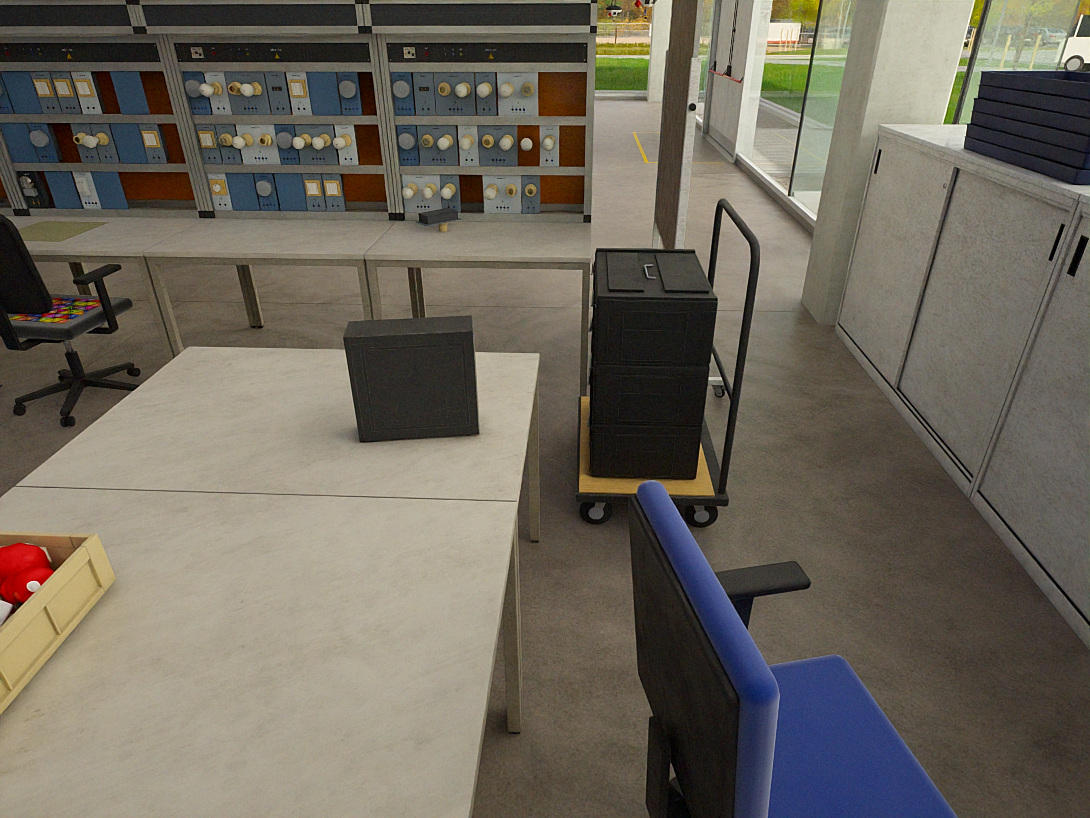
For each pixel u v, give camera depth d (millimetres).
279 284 5038
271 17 3084
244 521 1445
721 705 800
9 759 976
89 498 1516
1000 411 2548
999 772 1742
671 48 3537
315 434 1752
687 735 1004
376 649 1148
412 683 1088
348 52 3296
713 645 843
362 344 1584
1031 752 1790
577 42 3220
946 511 2677
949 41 3553
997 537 2540
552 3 3002
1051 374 2289
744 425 3254
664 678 1089
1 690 1037
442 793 932
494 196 3485
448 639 1166
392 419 1689
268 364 2115
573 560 2434
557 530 2579
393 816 905
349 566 1324
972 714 1888
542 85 3558
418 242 3303
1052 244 2336
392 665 1119
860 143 3813
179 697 1066
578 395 3520
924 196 3175
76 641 1163
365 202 3884
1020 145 2549
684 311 2209
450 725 1023
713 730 856
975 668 2023
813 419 3303
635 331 2249
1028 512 2390
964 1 3465
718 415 3338
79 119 3512
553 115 3625
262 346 4064
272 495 1525
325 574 1305
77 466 1626
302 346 4063
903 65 3617
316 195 3640
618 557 2448
